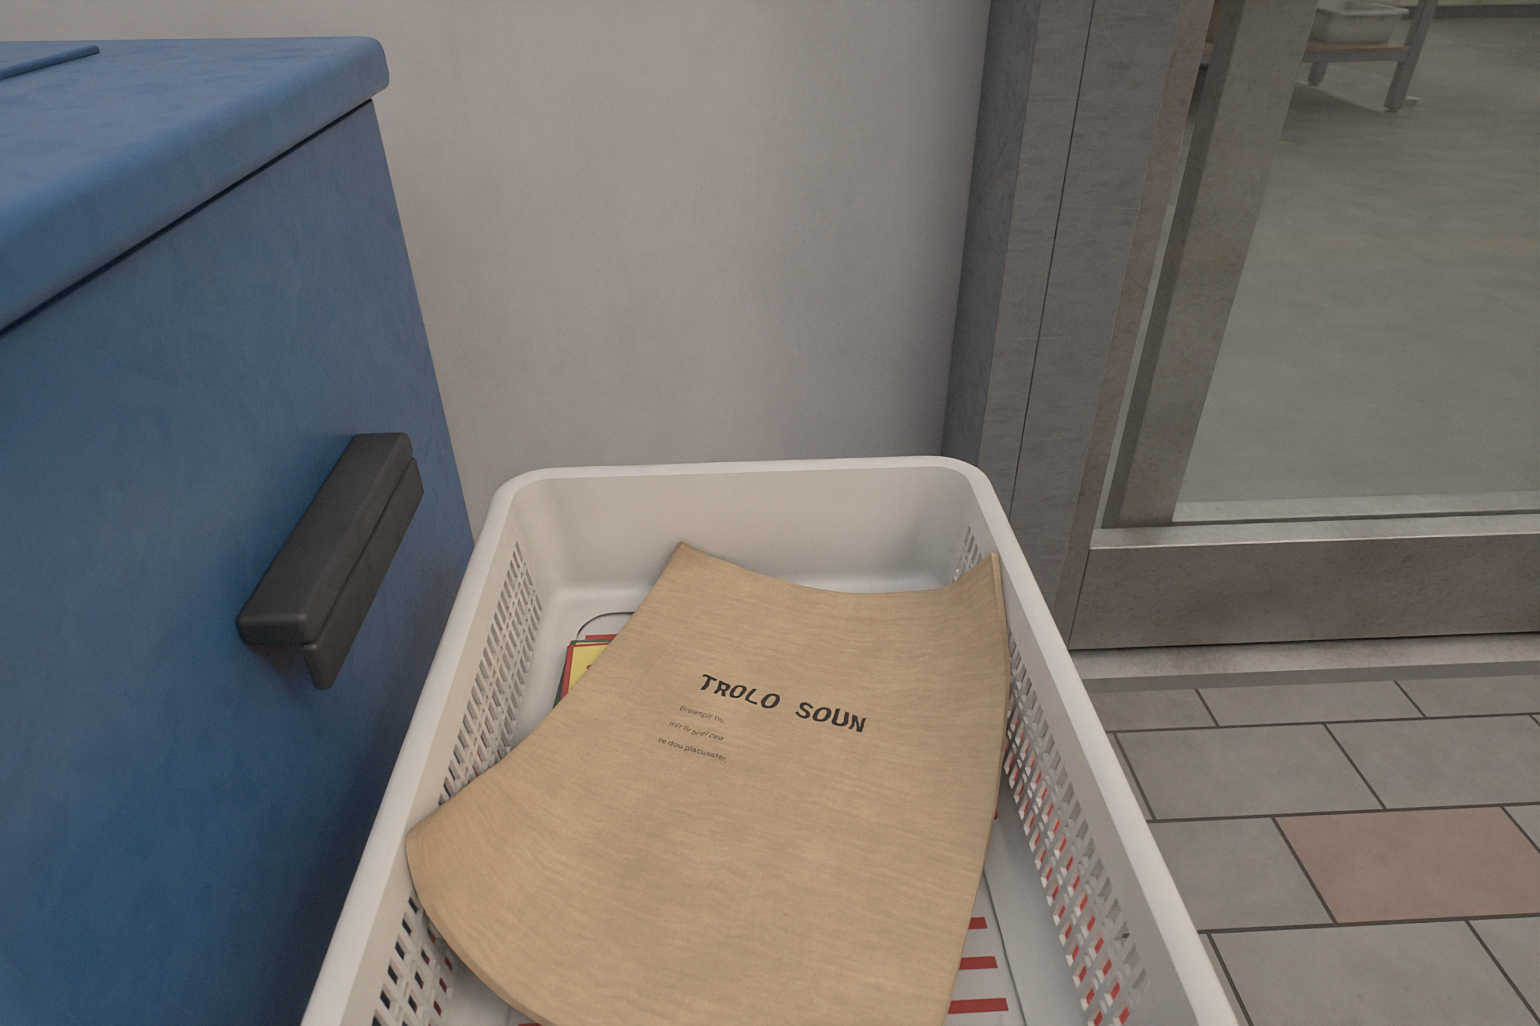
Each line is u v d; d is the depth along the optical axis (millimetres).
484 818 377
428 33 564
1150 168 679
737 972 336
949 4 569
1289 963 683
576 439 725
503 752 442
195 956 328
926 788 414
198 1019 329
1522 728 869
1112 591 903
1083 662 941
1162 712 889
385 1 554
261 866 375
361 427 491
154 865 307
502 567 479
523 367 689
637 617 524
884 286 668
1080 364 595
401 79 577
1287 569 899
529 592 518
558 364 689
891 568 567
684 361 693
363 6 554
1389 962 683
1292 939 698
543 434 721
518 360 686
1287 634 947
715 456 740
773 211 634
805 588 544
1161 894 309
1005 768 439
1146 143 520
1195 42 633
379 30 562
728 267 654
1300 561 894
